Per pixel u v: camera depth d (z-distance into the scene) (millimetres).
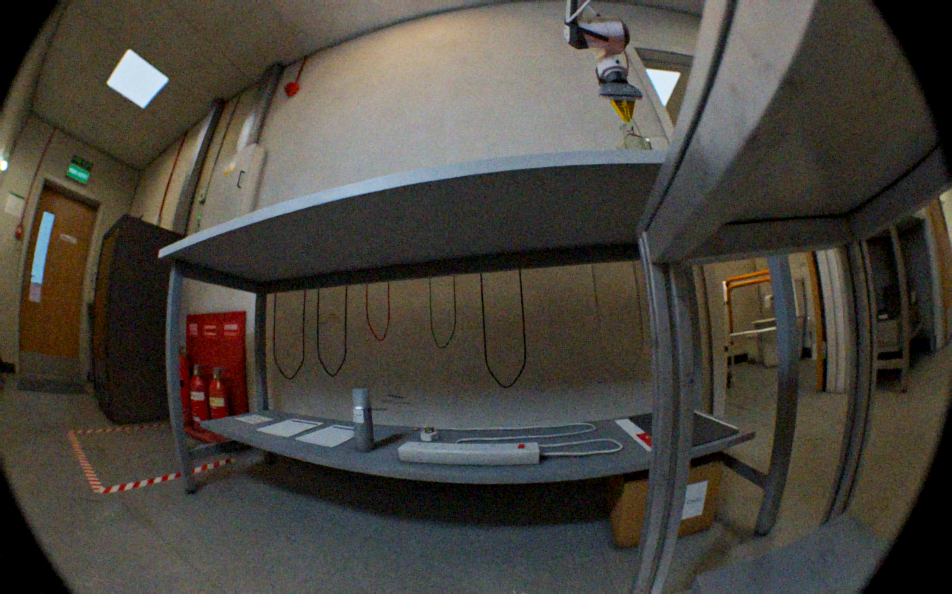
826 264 867
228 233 623
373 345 1186
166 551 281
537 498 851
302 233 694
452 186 539
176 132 1910
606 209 649
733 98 76
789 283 395
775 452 360
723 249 257
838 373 735
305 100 1548
